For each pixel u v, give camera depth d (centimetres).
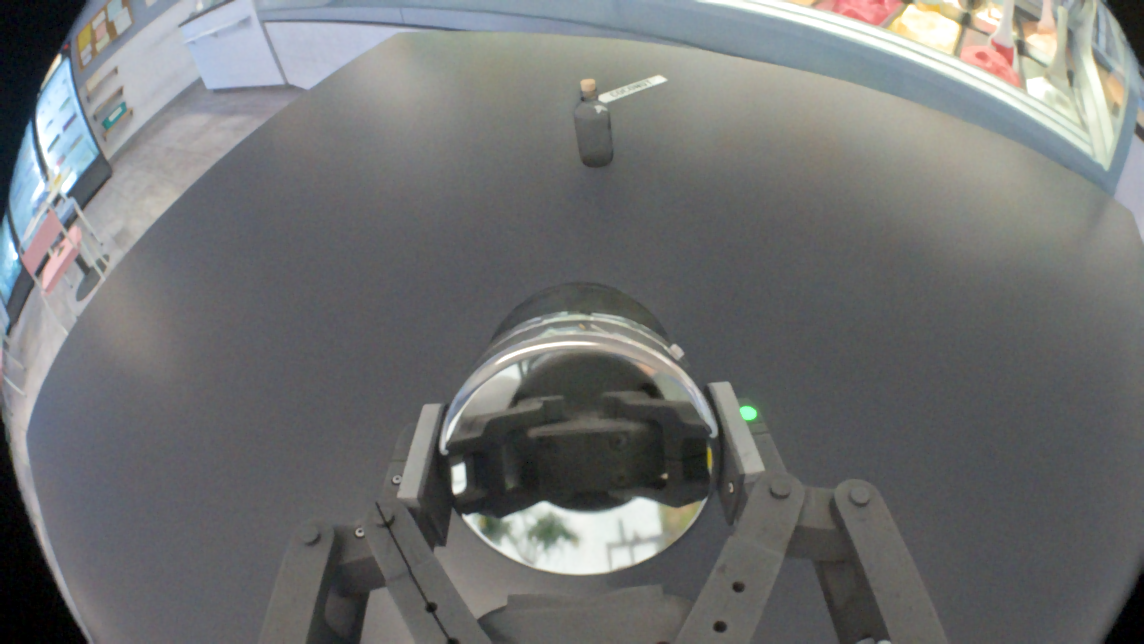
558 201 53.0
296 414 39.5
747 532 9.8
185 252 58.2
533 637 8.2
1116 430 28.1
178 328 48.4
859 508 9.9
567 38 83.4
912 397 34.8
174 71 381.4
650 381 11.8
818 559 10.8
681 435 12.2
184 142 303.4
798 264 44.3
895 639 7.1
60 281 223.6
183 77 396.8
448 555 31.4
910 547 27.9
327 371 42.1
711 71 69.9
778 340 39.5
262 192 64.0
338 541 10.1
